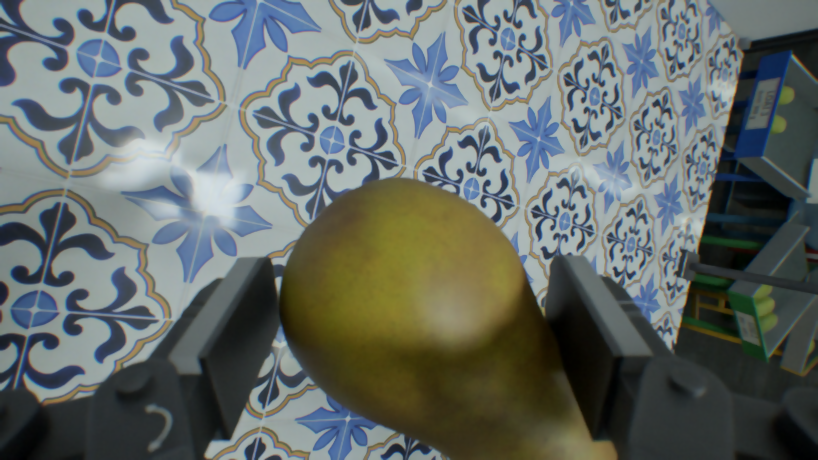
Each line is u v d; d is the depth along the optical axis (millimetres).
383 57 485
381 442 549
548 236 679
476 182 583
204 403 78
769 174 1719
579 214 715
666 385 67
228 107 404
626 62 735
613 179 756
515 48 592
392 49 490
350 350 87
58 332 354
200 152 395
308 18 434
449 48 532
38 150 334
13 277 335
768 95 1639
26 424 63
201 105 391
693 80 865
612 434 79
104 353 374
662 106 814
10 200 328
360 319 86
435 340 85
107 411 64
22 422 62
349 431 521
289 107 434
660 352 81
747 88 3003
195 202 398
